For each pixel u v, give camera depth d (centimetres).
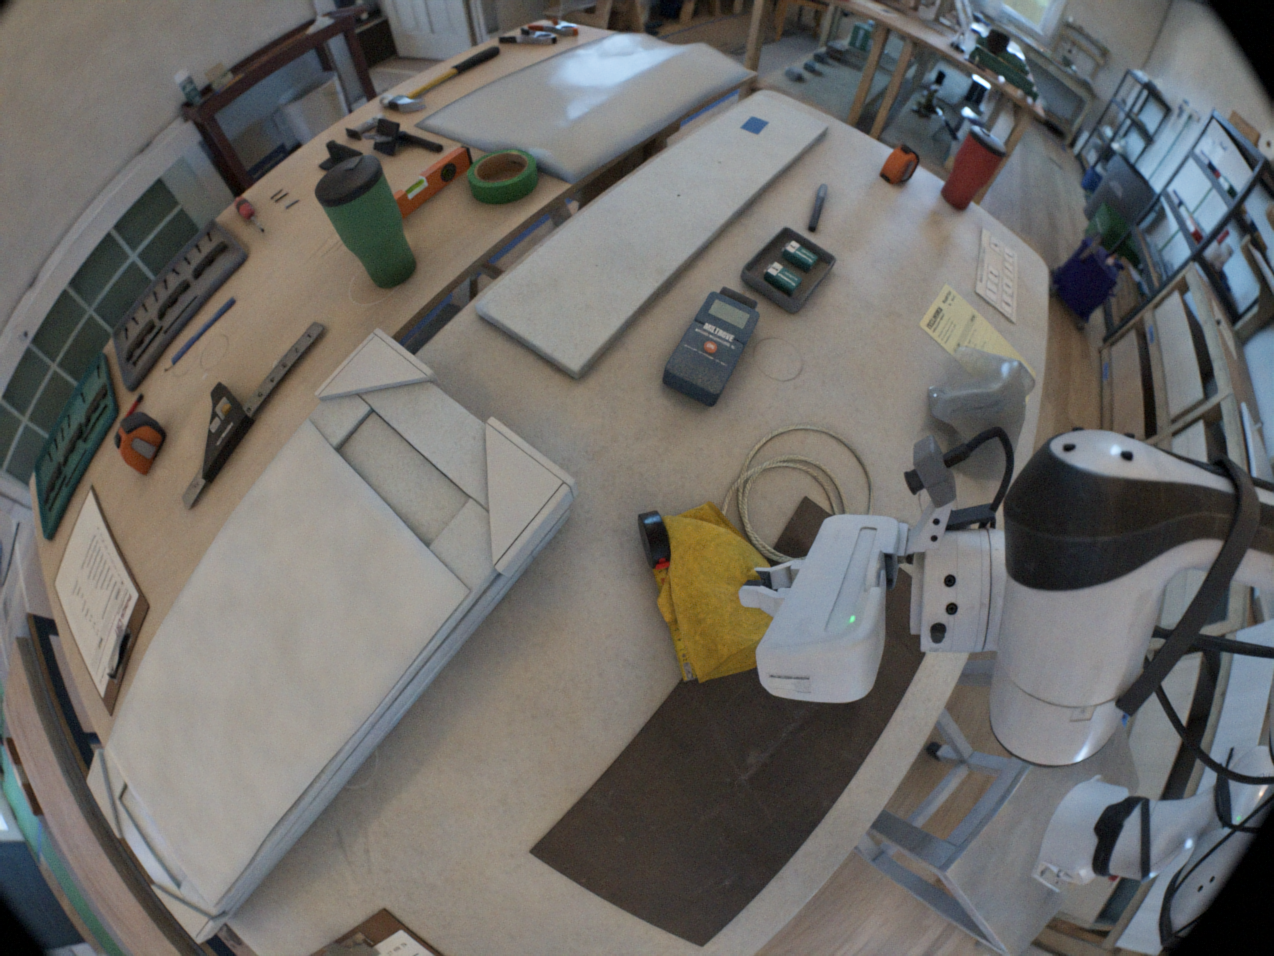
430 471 40.5
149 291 60.0
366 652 33.8
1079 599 11.5
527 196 62.2
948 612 23.1
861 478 47.9
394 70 241.1
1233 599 31.3
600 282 55.3
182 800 26.1
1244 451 38.9
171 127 104.5
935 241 63.0
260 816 26.7
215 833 25.0
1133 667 9.7
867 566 29.0
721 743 38.2
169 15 63.0
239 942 61.3
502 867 33.5
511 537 36.8
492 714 39.7
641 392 51.8
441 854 33.7
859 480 47.8
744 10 290.0
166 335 53.8
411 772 37.1
